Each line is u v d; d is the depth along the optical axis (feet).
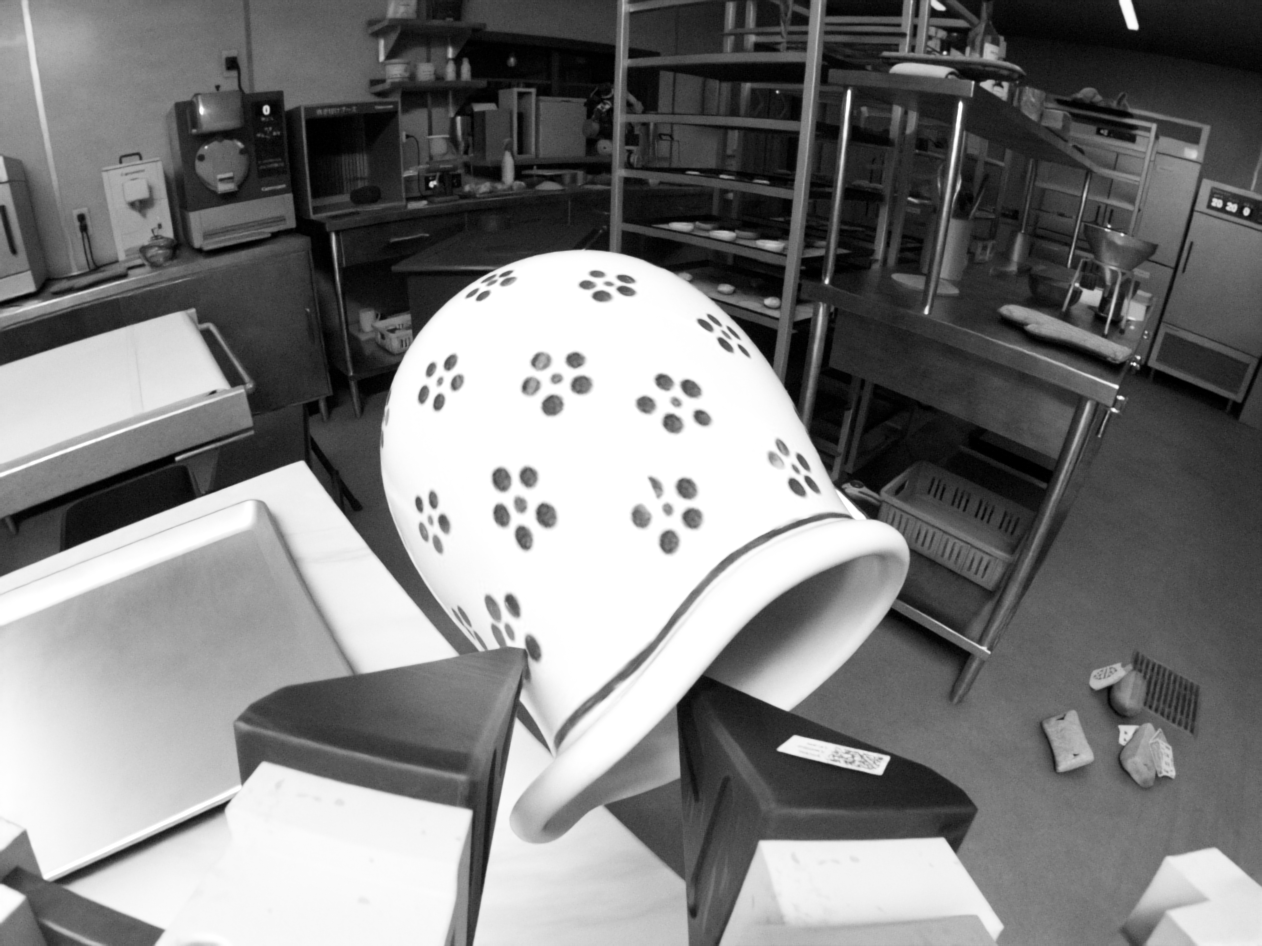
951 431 7.155
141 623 1.121
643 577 0.354
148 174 5.878
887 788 0.202
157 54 5.876
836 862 0.177
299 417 5.248
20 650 0.992
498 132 9.521
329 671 1.066
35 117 5.155
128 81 5.786
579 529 0.375
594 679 0.340
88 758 0.820
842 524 0.360
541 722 0.382
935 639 5.017
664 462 0.385
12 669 0.944
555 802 0.283
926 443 6.822
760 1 12.637
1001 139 5.072
